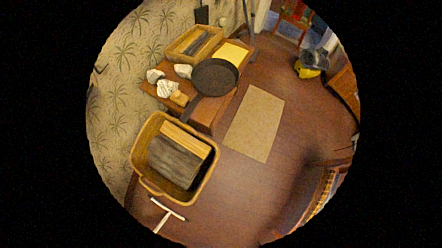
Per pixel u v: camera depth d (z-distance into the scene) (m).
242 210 0.640
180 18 0.431
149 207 0.581
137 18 0.226
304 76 1.025
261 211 0.634
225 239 0.518
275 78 1.057
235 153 0.795
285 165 0.770
